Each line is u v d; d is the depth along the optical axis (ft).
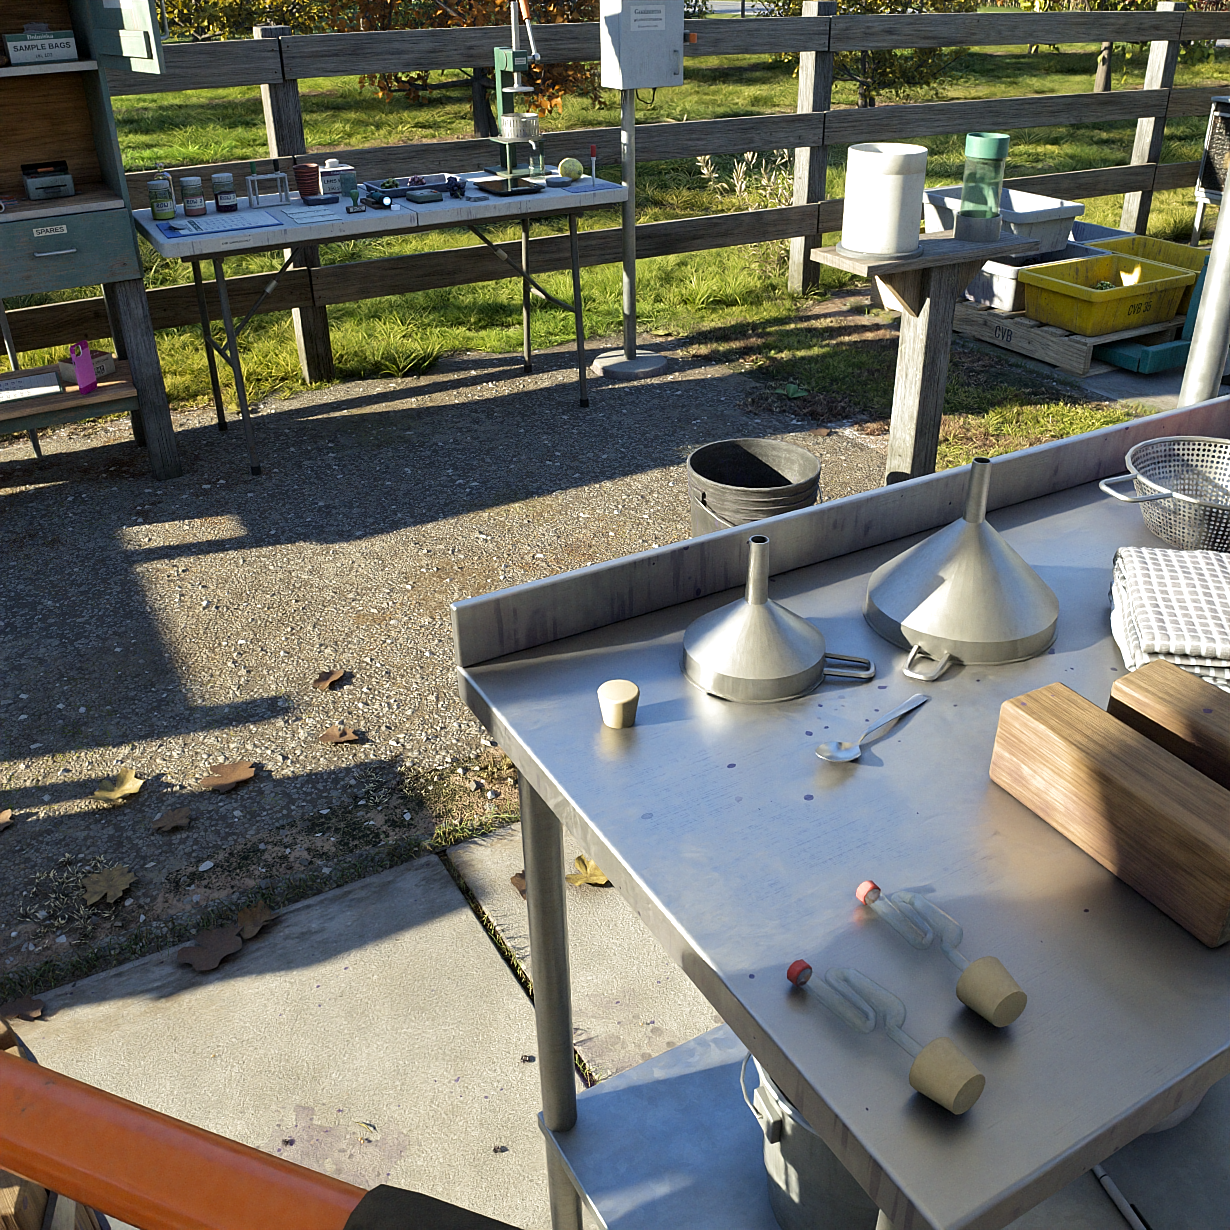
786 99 40.965
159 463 11.558
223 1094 5.290
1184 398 6.387
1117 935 2.322
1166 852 2.317
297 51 12.370
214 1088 5.318
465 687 3.229
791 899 2.431
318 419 13.127
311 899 6.414
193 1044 5.540
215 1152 0.851
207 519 10.814
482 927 6.226
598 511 10.853
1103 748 2.493
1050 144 31.413
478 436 12.584
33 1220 1.782
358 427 12.881
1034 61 58.286
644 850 2.571
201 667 8.543
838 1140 1.994
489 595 3.194
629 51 12.237
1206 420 4.536
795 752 2.879
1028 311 14.766
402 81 32.133
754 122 15.571
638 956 6.029
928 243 8.837
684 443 12.331
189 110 42.630
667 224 15.586
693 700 3.085
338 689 8.262
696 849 2.572
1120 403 13.370
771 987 2.222
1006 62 57.874
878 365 14.413
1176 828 2.280
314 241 10.949
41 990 5.838
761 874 2.499
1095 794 2.460
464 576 9.739
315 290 13.606
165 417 11.393
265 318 16.381
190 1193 0.825
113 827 6.959
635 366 14.323
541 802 3.353
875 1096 2.001
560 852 3.487
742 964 2.275
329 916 6.299
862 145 8.440
